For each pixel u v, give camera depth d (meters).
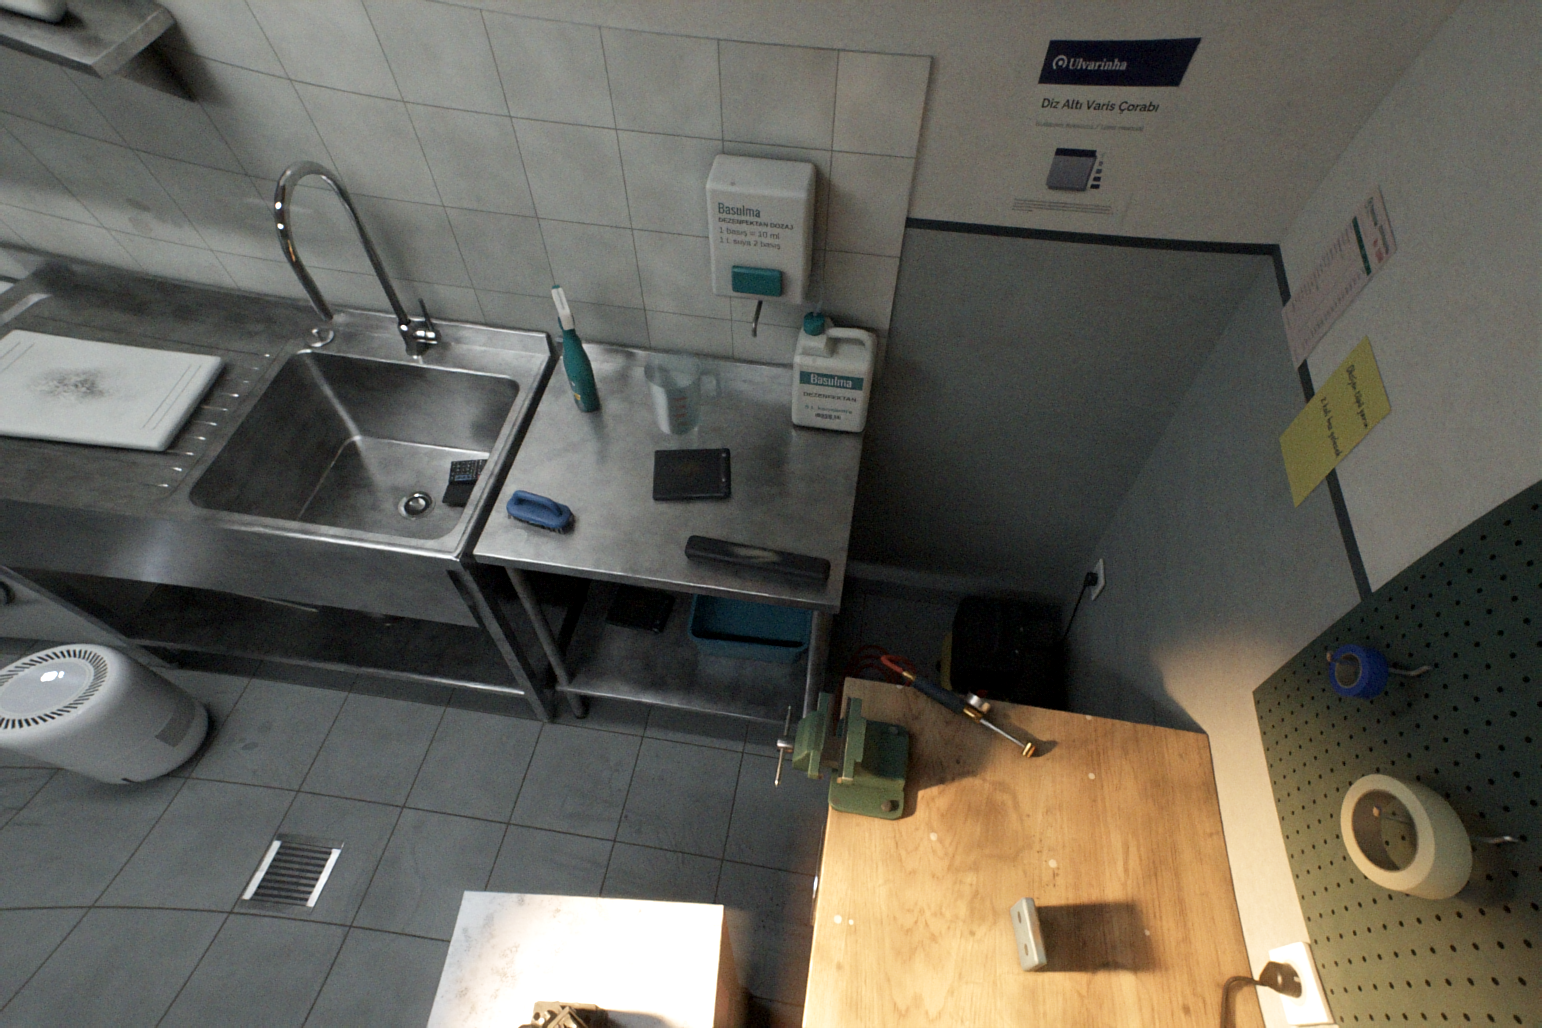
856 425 1.846
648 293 1.831
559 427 1.887
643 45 1.413
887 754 1.397
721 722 2.447
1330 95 1.346
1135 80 1.345
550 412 1.913
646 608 2.389
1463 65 1.223
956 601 2.645
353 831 2.281
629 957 1.261
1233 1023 1.257
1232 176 1.443
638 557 1.687
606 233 1.723
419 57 1.505
